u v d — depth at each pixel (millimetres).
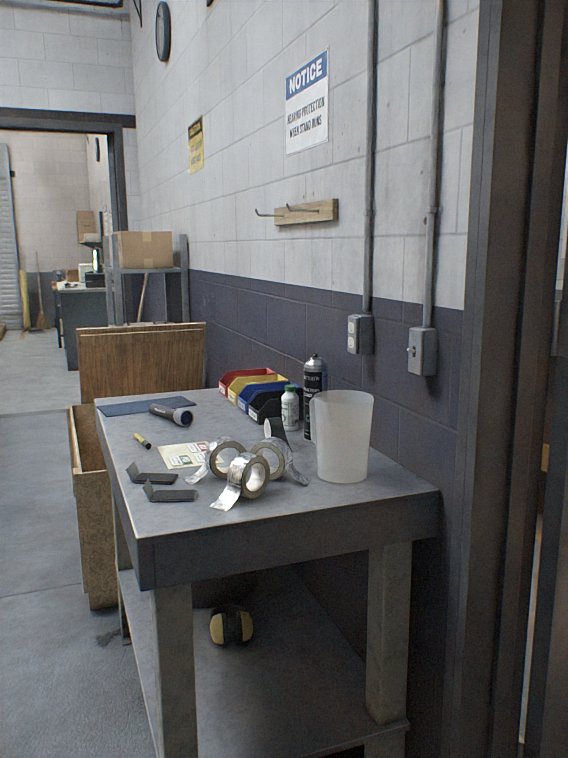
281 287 2279
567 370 1260
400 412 1550
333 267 1849
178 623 1299
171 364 3453
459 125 1244
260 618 1992
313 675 1726
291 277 2177
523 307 1218
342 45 1684
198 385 3594
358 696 1644
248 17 2384
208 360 3473
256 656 1808
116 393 3446
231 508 1305
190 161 3487
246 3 2393
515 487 1300
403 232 1471
